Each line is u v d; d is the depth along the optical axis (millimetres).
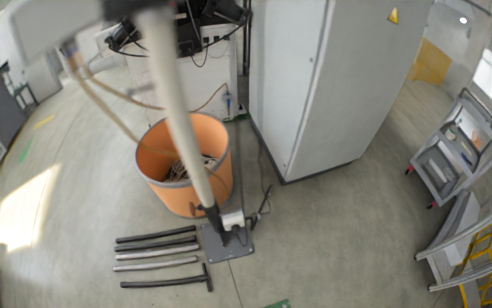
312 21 408
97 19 127
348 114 671
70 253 659
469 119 2136
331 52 428
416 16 327
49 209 815
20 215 685
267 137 1078
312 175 1077
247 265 763
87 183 1014
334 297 626
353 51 436
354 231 848
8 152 1213
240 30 3996
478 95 2588
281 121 828
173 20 696
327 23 364
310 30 433
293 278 713
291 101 686
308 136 702
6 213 620
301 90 593
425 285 523
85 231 780
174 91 267
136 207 934
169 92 263
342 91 560
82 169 1095
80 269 615
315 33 419
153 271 707
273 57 725
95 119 1538
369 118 745
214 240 833
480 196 807
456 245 443
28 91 1871
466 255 509
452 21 2392
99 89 2062
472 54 1521
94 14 120
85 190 974
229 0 193
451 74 3728
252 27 844
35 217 732
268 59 781
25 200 798
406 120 1599
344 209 942
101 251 723
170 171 1012
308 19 420
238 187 1050
